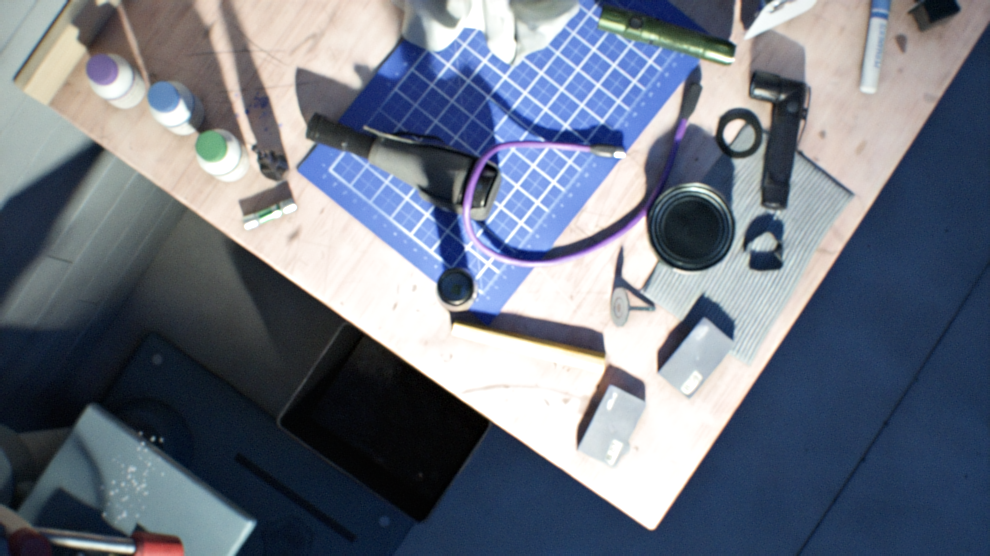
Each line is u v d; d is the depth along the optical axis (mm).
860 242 2481
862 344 2470
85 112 1591
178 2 1598
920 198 2485
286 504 2419
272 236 1582
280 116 1590
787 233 1578
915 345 2470
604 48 1590
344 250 1581
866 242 2481
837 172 1584
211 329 2477
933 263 2478
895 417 2462
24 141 1652
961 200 2484
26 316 2039
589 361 1554
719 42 1558
